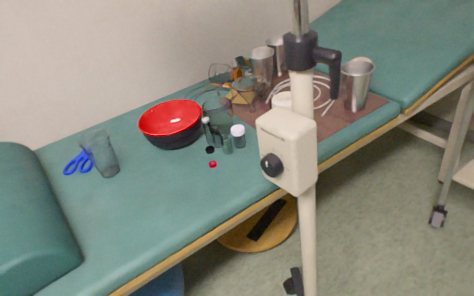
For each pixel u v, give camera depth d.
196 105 0.979
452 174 1.213
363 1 1.425
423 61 1.059
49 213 0.730
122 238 0.724
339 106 0.996
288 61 0.451
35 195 0.768
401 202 1.465
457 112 1.310
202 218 0.736
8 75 0.985
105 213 0.791
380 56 1.144
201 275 1.325
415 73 1.034
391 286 1.187
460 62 1.041
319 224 1.434
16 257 0.604
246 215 0.835
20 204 0.724
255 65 1.079
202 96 1.179
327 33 1.352
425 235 1.324
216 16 1.257
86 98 1.129
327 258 1.305
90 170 0.932
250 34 1.372
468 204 1.411
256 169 0.834
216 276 1.312
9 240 0.637
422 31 1.160
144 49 1.163
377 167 1.651
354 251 1.312
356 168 1.666
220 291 1.262
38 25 0.971
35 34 0.977
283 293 1.221
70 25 1.013
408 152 1.703
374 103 0.981
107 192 0.849
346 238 1.362
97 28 1.056
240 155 0.887
